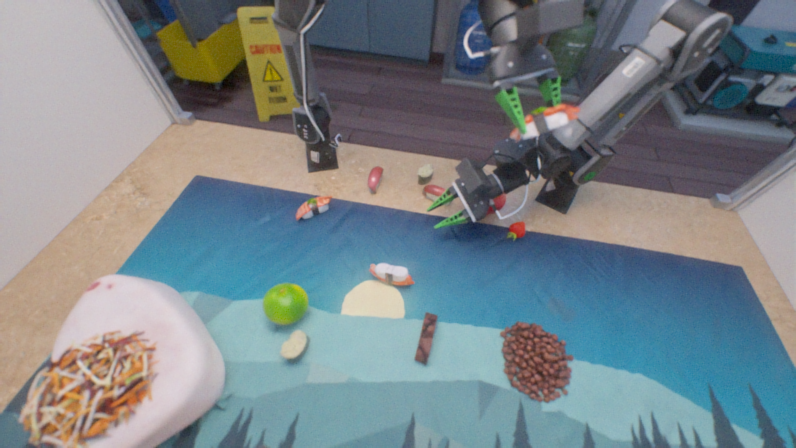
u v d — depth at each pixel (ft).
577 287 2.171
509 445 1.619
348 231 2.367
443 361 1.845
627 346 1.946
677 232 2.499
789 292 2.188
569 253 2.334
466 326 1.977
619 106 1.852
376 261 2.225
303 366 1.800
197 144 2.869
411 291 2.101
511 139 1.982
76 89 2.211
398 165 2.818
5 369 1.729
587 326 2.010
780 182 2.362
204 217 2.387
